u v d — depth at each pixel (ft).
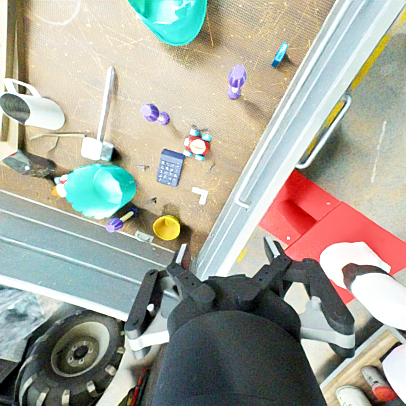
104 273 1.991
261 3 1.765
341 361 5.520
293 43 1.832
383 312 1.667
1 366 4.878
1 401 4.344
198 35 1.864
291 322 0.369
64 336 4.771
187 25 1.642
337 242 2.308
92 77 2.052
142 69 1.988
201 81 1.977
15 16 1.896
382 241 2.260
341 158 3.799
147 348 0.427
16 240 1.984
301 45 1.833
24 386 3.921
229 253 1.420
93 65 2.017
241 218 1.488
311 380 0.265
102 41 1.946
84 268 1.952
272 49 1.855
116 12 1.868
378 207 4.063
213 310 0.410
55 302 4.072
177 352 0.287
